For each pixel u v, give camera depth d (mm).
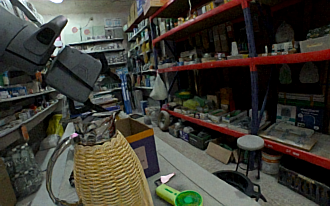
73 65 276
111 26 4513
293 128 1422
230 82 2589
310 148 1020
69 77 272
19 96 1616
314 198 1041
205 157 1961
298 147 1066
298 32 1468
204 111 2286
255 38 1975
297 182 1125
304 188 1047
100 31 4358
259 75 2058
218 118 1969
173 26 2475
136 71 4527
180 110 2720
